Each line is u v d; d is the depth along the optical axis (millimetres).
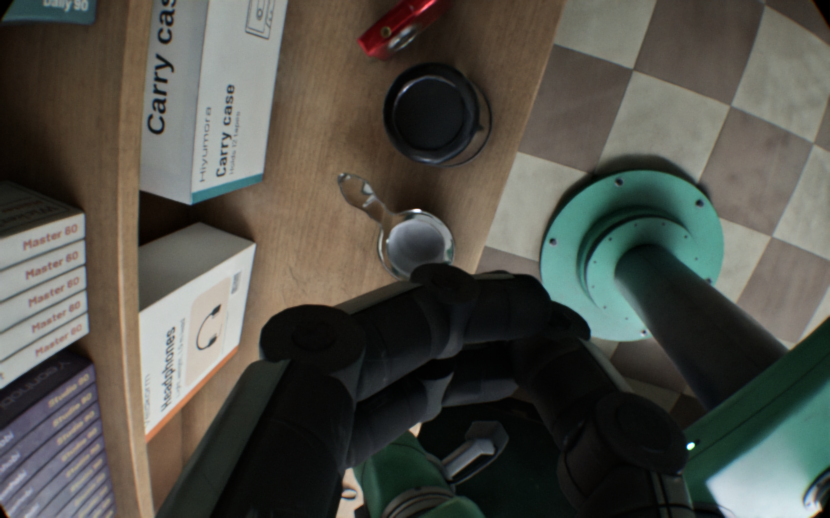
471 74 400
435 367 99
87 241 226
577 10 1022
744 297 1203
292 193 472
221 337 496
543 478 1144
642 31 1013
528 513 1019
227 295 473
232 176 407
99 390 269
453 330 88
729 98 1028
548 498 1080
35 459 218
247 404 54
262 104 421
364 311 76
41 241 194
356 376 67
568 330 101
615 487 66
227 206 491
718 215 1137
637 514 60
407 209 457
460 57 396
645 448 71
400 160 440
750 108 1025
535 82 393
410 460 270
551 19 371
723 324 654
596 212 1149
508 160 423
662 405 1375
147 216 432
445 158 242
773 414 414
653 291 872
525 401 1453
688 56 1012
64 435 243
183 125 328
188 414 626
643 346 1312
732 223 1137
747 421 435
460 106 232
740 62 991
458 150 239
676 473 69
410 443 285
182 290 374
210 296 433
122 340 248
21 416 203
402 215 416
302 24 407
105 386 266
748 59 984
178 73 313
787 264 1145
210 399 606
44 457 226
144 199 419
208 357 478
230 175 402
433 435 1199
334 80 422
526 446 1252
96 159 206
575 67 1072
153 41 307
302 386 57
